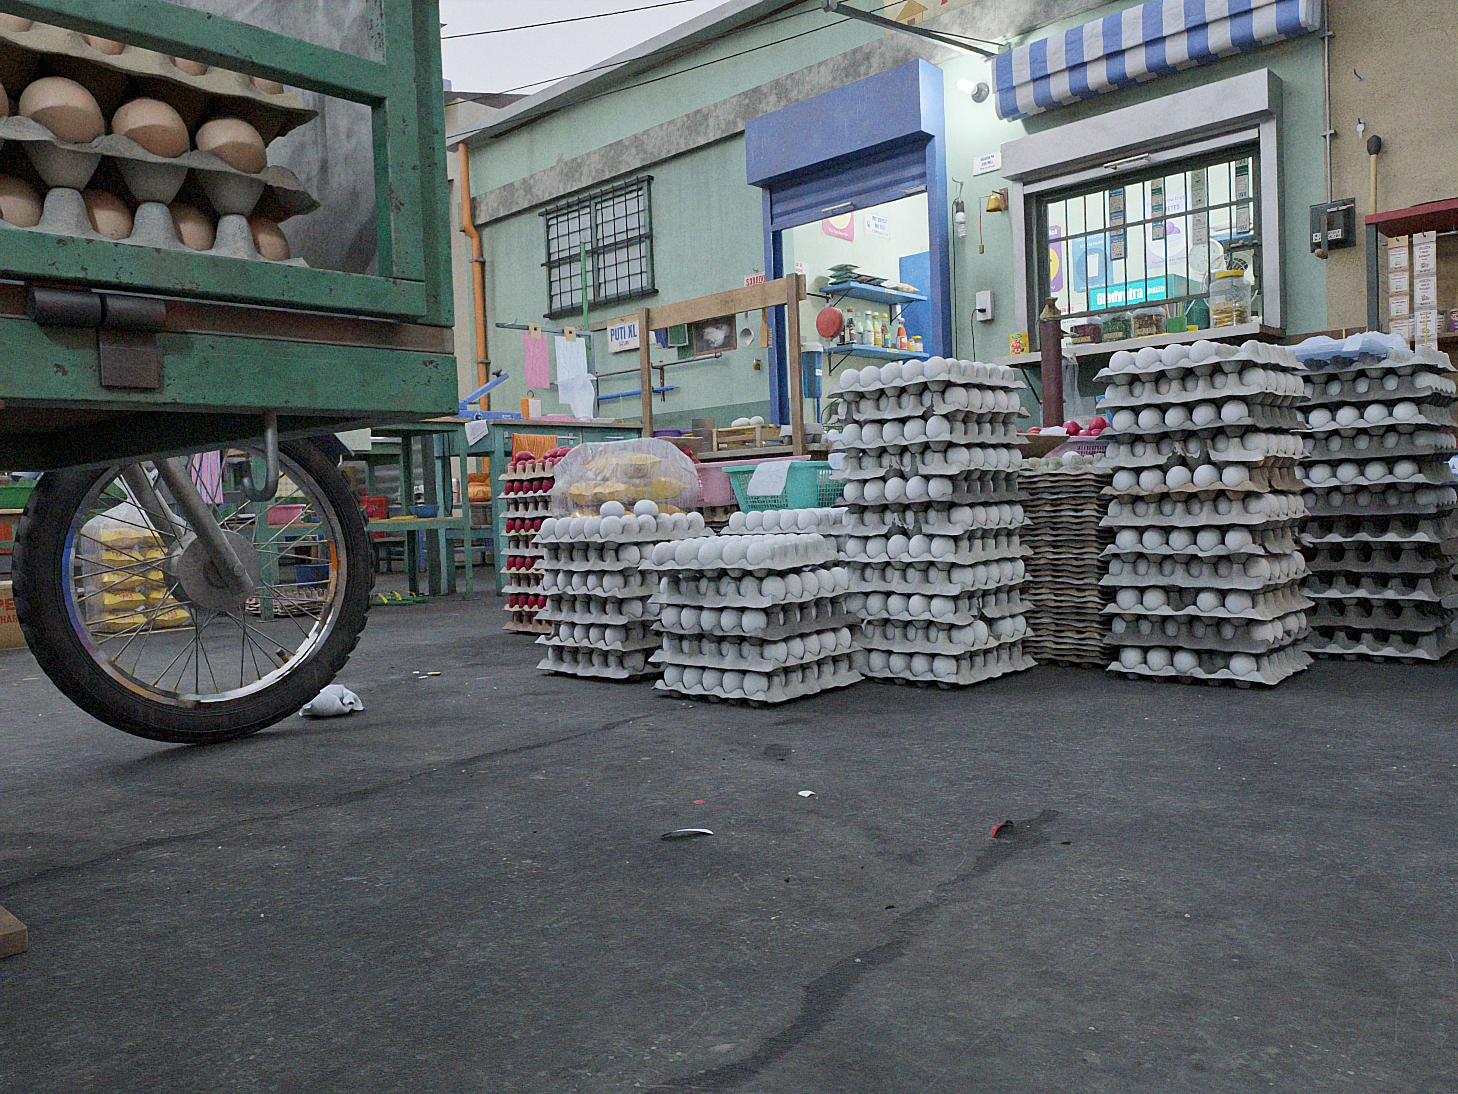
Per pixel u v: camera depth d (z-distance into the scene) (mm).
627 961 856
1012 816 1197
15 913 1019
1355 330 3929
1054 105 4637
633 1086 671
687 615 1963
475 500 7190
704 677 1946
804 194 5591
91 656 1634
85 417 1048
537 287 7261
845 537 2267
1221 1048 688
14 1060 736
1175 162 4385
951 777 1371
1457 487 3507
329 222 823
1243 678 1862
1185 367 1919
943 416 2049
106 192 659
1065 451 2557
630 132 6560
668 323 4307
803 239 6080
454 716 1919
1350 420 2086
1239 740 1506
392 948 901
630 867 1079
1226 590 1907
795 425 3864
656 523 2296
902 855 1082
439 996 808
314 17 821
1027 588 2223
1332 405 2131
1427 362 1994
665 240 6405
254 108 716
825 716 1787
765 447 4040
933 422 1974
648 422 4386
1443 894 925
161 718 1691
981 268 5002
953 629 1986
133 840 1241
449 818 1278
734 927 916
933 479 1984
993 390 2084
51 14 539
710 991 798
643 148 6418
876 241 6580
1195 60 4226
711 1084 670
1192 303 5919
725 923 925
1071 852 1070
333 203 817
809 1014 756
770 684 1889
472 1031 751
